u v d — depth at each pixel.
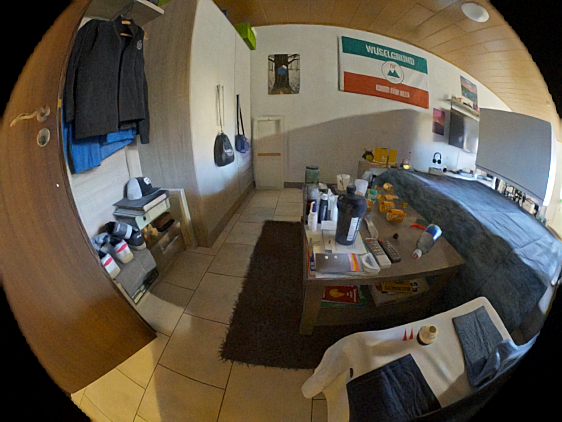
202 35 0.762
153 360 0.436
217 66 1.090
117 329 0.378
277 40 1.729
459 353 0.133
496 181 1.638
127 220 0.807
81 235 0.301
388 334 0.256
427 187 0.934
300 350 0.596
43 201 0.167
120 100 0.535
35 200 0.136
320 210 0.747
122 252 0.638
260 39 1.733
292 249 1.277
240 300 0.849
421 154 2.137
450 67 1.380
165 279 0.943
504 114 0.681
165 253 0.991
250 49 1.776
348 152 2.296
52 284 0.165
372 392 0.146
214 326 0.698
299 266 1.096
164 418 0.173
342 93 1.974
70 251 0.259
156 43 0.670
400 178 1.221
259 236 1.459
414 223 0.741
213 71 1.052
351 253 0.519
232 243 1.364
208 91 1.053
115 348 0.337
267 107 2.158
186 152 0.996
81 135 0.385
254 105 2.158
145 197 0.908
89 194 0.619
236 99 1.596
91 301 0.304
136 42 0.465
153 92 0.834
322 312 0.657
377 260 0.515
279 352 0.589
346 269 0.464
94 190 0.657
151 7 0.390
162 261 0.952
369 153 2.174
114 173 0.813
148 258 0.799
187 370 0.447
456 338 0.172
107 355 0.284
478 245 0.420
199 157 1.079
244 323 0.719
